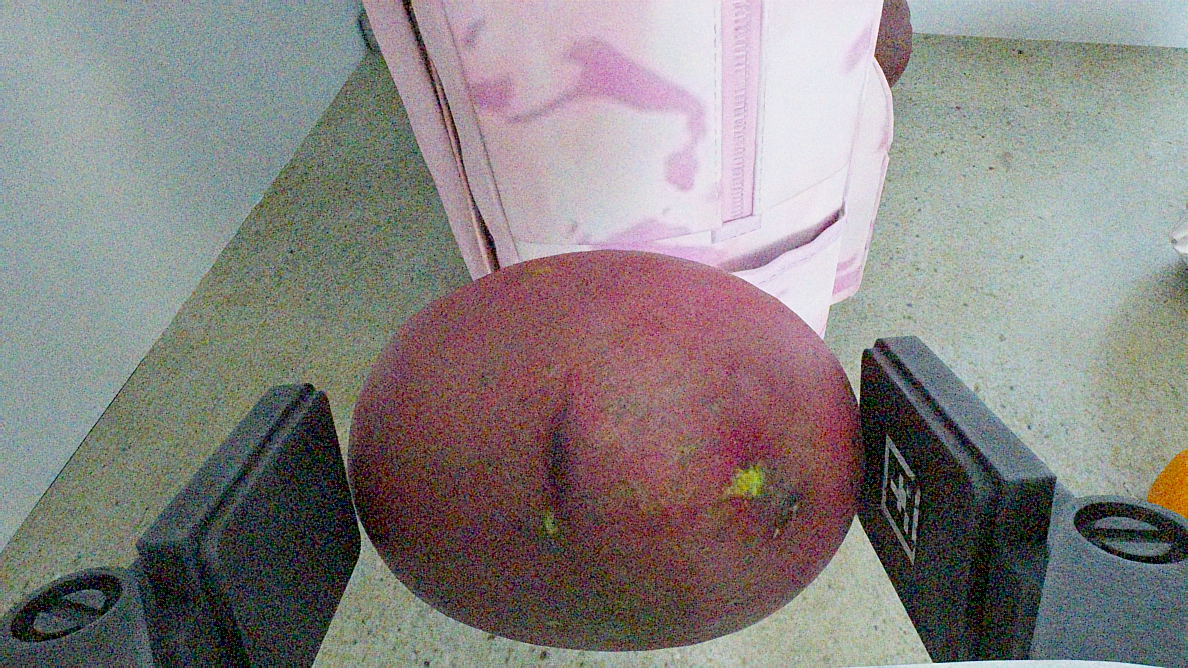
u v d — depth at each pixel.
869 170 0.273
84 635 0.072
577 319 0.103
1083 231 0.388
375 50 0.556
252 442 0.099
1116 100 0.440
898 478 0.103
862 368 0.115
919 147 0.436
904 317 0.371
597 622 0.106
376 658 0.307
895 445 0.104
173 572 0.082
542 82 0.177
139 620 0.073
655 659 0.294
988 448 0.084
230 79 0.439
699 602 0.097
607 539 0.093
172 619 0.081
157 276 0.413
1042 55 0.470
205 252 0.442
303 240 0.452
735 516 0.092
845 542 0.312
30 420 0.358
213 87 0.429
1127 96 0.440
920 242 0.397
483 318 0.111
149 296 0.410
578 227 0.213
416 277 0.424
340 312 0.416
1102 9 0.454
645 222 0.210
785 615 0.298
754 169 0.204
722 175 0.203
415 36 0.231
